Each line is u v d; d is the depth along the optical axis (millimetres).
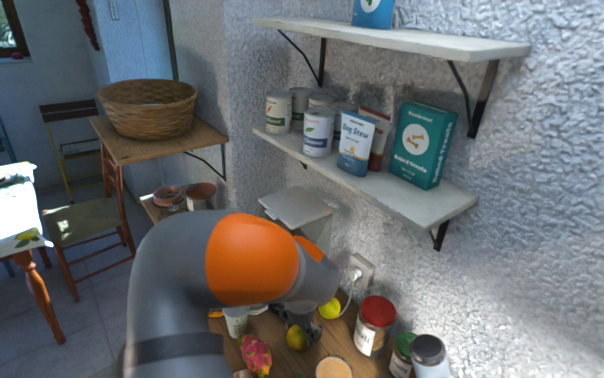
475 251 777
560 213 620
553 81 576
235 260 408
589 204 581
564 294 650
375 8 704
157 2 2560
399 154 770
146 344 384
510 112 642
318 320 1109
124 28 2500
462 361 890
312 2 983
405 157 758
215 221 438
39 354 1811
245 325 1025
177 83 1236
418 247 908
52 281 2256
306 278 667
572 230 611
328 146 861
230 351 1000
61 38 2896
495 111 663
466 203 700
